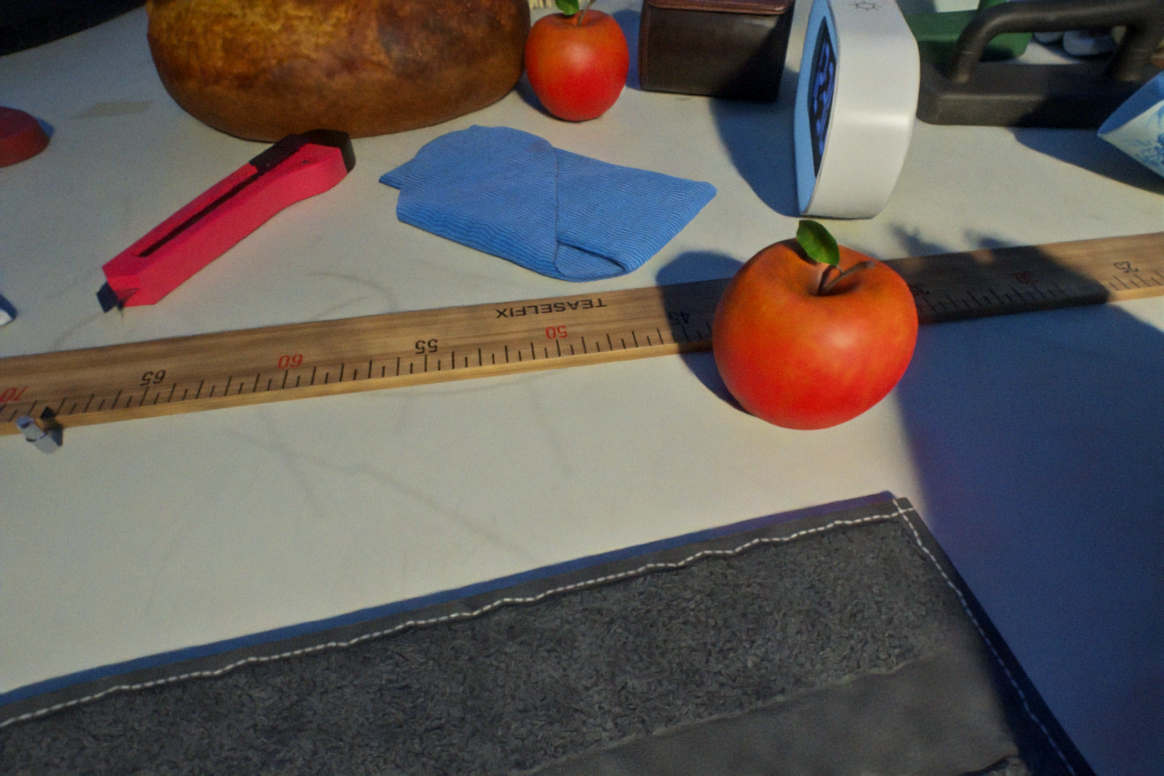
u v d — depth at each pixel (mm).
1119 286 272
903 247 303
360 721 157
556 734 154
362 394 241
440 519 202
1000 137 385
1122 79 391
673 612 175
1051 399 235
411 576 189
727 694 160
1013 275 277
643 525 200
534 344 250
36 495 210
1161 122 302
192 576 189
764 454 219
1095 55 479
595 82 370
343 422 231
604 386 242
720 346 209
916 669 164
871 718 156
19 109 431
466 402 237
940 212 325
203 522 202
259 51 334
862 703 158
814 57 371
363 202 339
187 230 291
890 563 185
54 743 154
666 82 413
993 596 182
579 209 318
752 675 163
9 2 500
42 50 510
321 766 150
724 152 373
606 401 237
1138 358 249
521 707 159
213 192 315
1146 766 152
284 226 323
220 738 154
